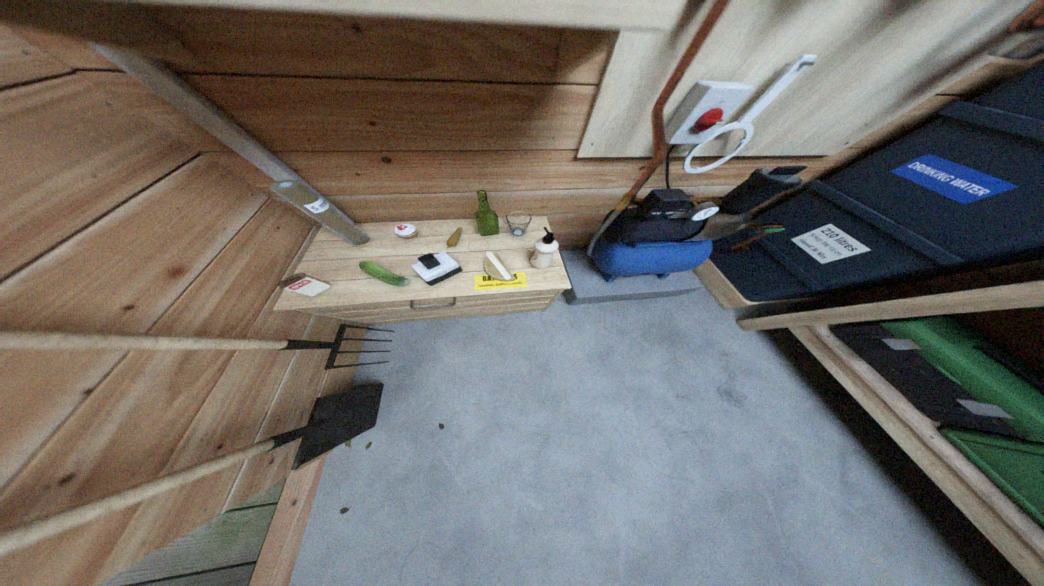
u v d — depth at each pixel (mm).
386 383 800
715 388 841
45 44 296
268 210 575
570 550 580
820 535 617
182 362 391
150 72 315
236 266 490
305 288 508
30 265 276
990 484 529
